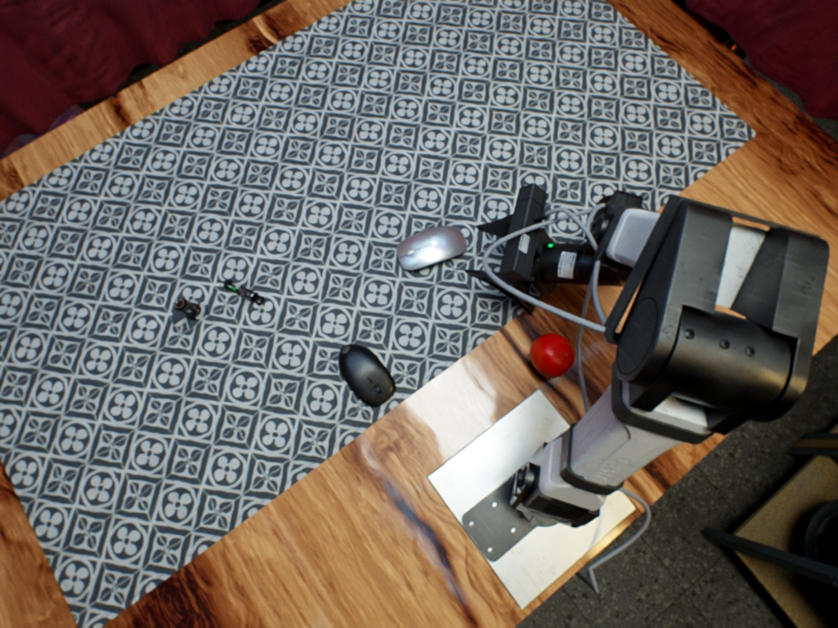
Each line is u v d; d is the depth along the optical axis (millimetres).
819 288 252
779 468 1411
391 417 623
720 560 1339
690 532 1362
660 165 732
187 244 700
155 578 568
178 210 717
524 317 662
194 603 560
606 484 386
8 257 697
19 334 661
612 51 800
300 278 682
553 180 726
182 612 557
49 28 651
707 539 1346
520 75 786
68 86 743
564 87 778
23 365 648
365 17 827
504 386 634
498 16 825
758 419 265
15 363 648
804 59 726
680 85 778
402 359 645
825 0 650
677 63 792
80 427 622
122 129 763
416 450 611
